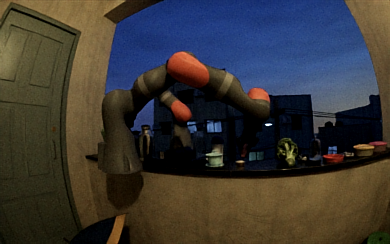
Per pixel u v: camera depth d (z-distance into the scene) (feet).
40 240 1.439
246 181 2.341
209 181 2.543
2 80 1.105
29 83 1.979
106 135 2.246
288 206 2.067
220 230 2.425
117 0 3.771
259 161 2.869
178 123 4.579
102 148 2.342
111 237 1.726
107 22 4.260
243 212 2.318
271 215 2.152
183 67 1.798
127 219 3.177
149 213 2.941
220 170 2.432
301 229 1.921
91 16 3.483
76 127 3.479
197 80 1.914
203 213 2.549
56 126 2.881
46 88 2.536
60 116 3.021
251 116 2.093
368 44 1.782
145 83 2.091
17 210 1.159
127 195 3.160
